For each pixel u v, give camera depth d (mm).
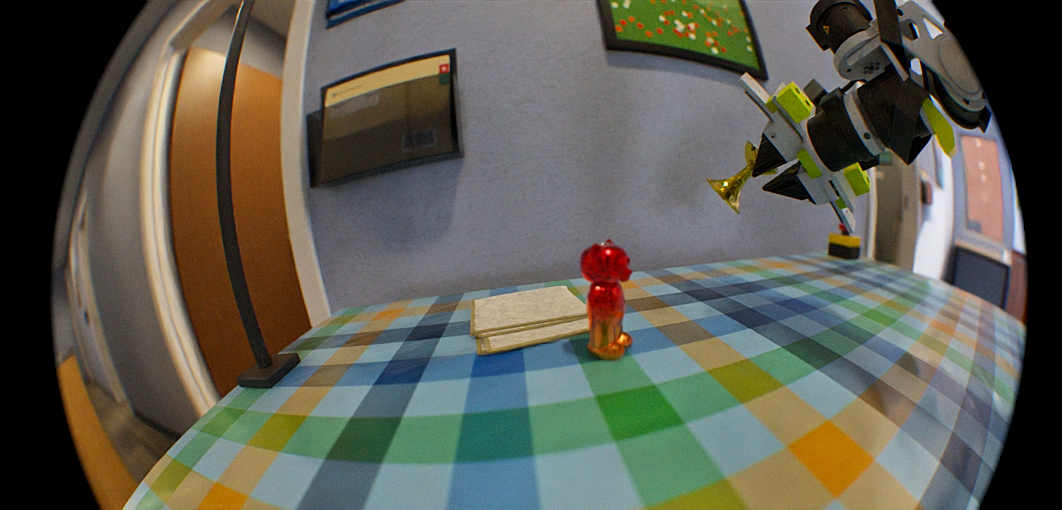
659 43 483
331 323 374
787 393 140
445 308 391
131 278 426
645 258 640
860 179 154
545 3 449
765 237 653
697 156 580
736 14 447
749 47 481
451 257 601
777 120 180
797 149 184
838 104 120
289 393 193
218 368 788
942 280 1024
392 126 479
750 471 99
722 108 546
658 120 551
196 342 766
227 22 484
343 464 126
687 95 535
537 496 112
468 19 448
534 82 510
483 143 540
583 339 261
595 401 175
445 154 538
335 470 121
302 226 527
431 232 581
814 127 155
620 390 182
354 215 552
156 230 456
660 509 95
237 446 118
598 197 592
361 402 187
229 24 511
